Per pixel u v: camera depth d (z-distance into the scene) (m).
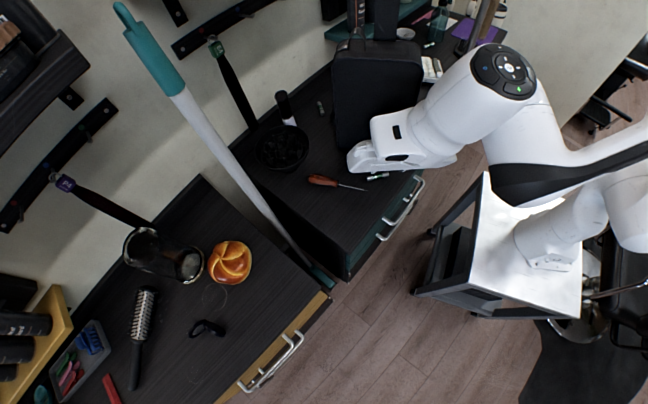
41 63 0.128
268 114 0.614
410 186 0.709
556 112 1.123
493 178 0.253
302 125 0.656
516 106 0.172
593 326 0.819
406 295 1.159
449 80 0.208
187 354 0.438
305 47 0.578
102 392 0.414
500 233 0.607
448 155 0.286
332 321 1.167
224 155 0.335
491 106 0.182
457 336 1.019
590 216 0.363
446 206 1.325
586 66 0.824
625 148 0.141
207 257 0.529
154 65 0.192
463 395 0.888
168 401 0.396
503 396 0.838
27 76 0.122
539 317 0.591
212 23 0.363
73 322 0.450
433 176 1.423
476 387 0.890
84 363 0.447
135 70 0.325
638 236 0.237
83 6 0.216
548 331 0.905
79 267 0.424
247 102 0.509
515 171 0.219
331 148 0.604
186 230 0.570
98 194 0.359
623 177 0.273
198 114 0.263
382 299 1.173
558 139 0.195
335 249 0.597
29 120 0.123
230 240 0.538
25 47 0.117
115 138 0.363
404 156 0.309
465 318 1.048
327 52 0.651
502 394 0.844
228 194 0.705
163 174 0.490
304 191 0.562
